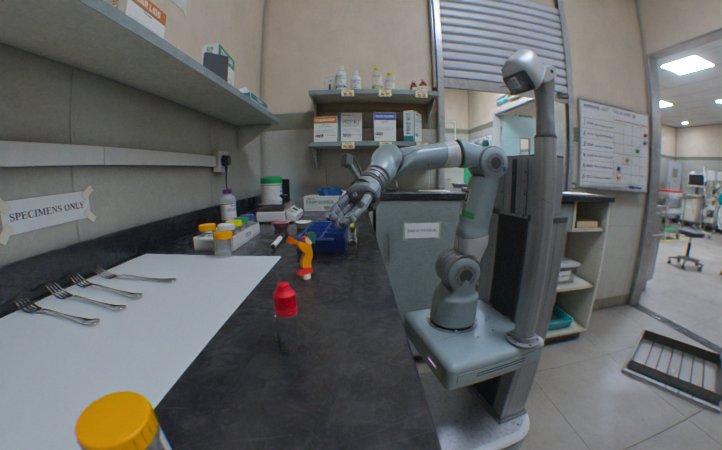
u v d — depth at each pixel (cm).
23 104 26.4
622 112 150.9
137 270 46.2
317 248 61.8
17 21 18.2
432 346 64.6
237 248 64.8
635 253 172.2
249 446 14.5
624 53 144.3
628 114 151.1
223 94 70.3
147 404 11.1
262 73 148.0
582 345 139.9
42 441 10.1
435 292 76.5
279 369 23.0
